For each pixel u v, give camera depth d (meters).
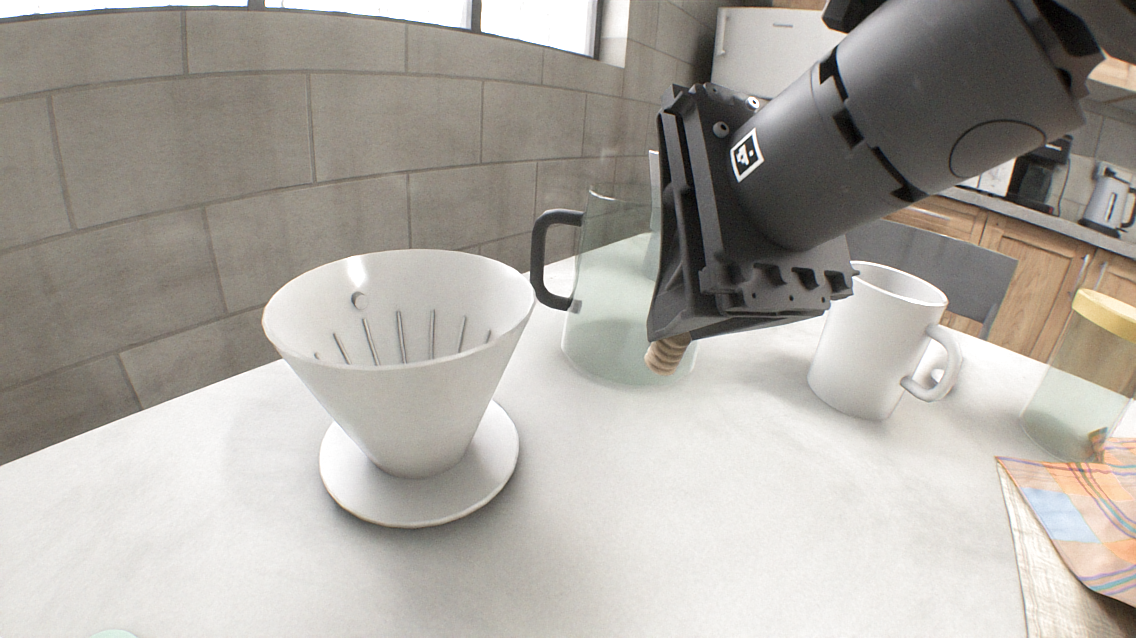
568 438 0.240
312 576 0.145
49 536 0.119
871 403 0.250
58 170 0.370
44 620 0.087
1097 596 0.100
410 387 0.135
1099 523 0.134
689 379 0.300
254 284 0.659
